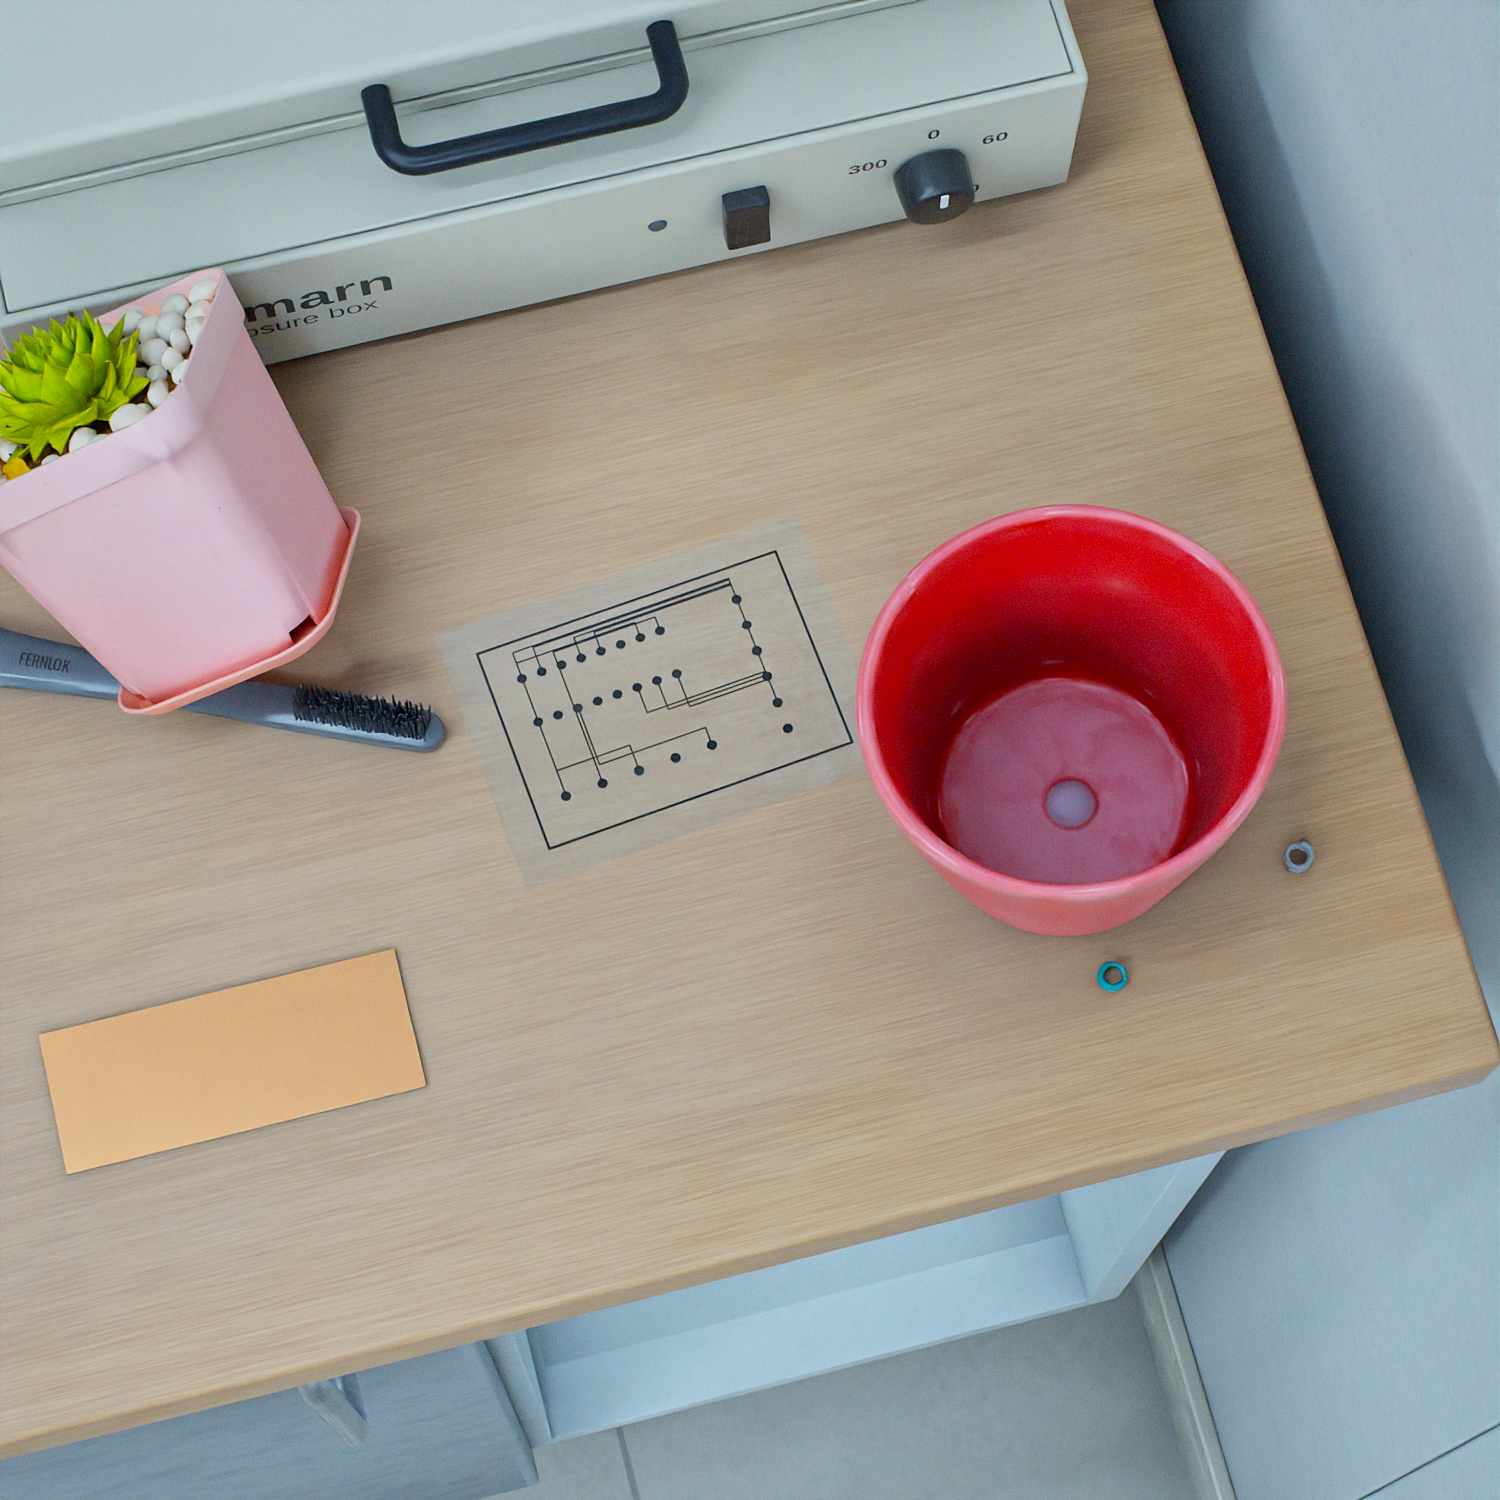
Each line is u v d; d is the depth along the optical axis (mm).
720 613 986
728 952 957
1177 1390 1749
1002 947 958
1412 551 1030
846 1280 1712
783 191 980
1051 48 965
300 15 934
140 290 939
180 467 883
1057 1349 1801
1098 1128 943
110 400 906
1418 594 1034
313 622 930
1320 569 993
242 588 908
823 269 1020
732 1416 1788
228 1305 925
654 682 980
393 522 994
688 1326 1704
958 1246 1718
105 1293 926
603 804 969
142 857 963
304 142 953
